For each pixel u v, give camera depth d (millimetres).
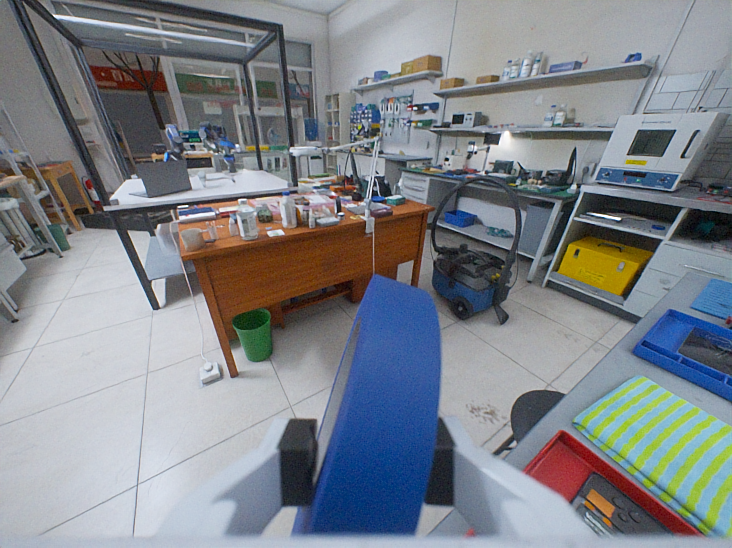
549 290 2185
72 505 926
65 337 1672
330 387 1355
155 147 2946
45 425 1176
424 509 920
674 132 1496
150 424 1182
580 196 1857
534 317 1868
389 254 1670
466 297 1773
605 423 388
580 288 1993
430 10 3053
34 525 879
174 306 1968
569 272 2041
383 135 4260
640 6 1784
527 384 1375
